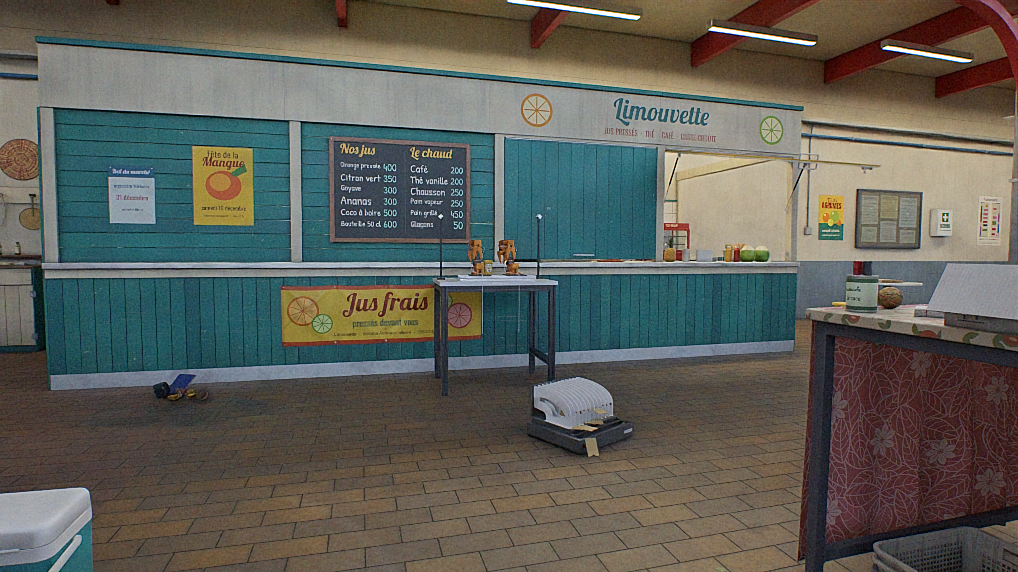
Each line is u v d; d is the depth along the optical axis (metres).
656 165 5.079
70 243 3.852
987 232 9.380
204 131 4.051
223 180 4.104
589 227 4.929
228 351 4.162
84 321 3.883
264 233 4.208
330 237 4.324
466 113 4.548
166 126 3.979
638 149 5.019
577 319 4.944
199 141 4.045
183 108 3.971
